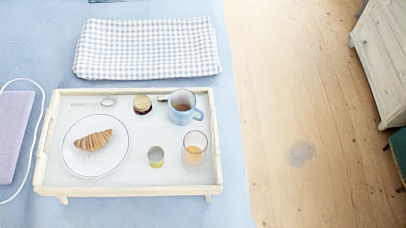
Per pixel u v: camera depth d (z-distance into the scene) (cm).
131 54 127.7
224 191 98.1
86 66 121.1
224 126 111.6
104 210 95.1
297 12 223.7
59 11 146.5
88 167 77.8
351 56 199.7
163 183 77.0
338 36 210.0
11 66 127.3
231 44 206.9
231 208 95.5
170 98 82.3
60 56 131.3
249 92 184.8
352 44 199.7
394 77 149.5
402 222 138.9
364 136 166.5
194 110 80.5
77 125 84.3
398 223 138.5
